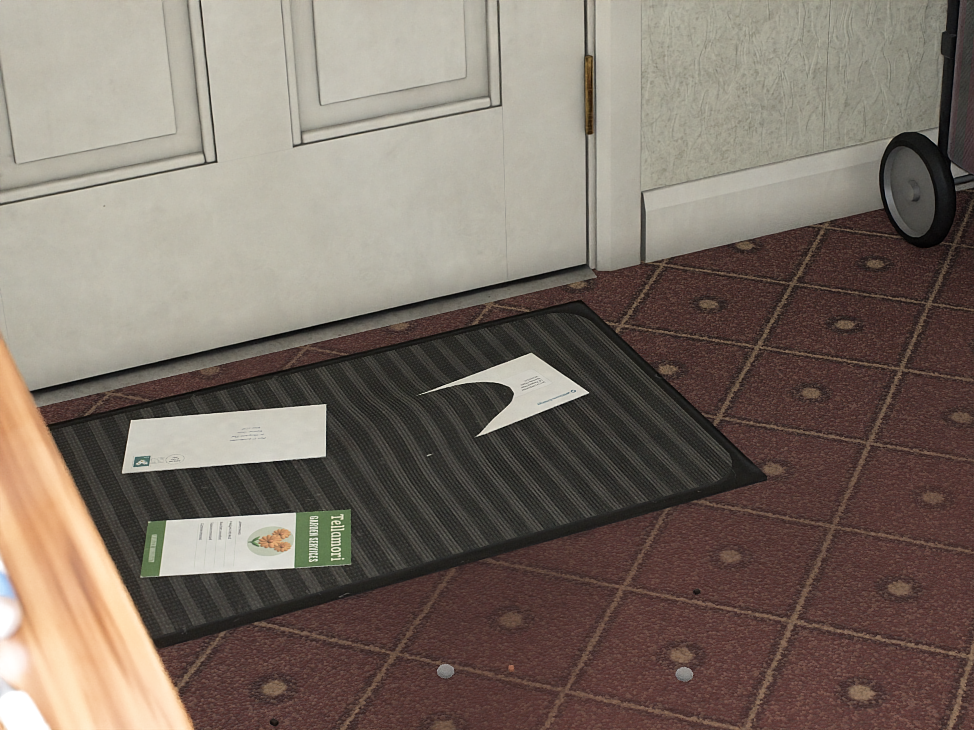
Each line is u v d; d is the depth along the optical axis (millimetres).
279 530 2111
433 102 2431
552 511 2128
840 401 2312
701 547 2072
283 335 2477
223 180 2350
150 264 2361
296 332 2483
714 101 2574
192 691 1897
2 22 2171
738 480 2167
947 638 1930
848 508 2125
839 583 2011
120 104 2267
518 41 2424
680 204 2606
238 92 2309
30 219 2276
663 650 1928
